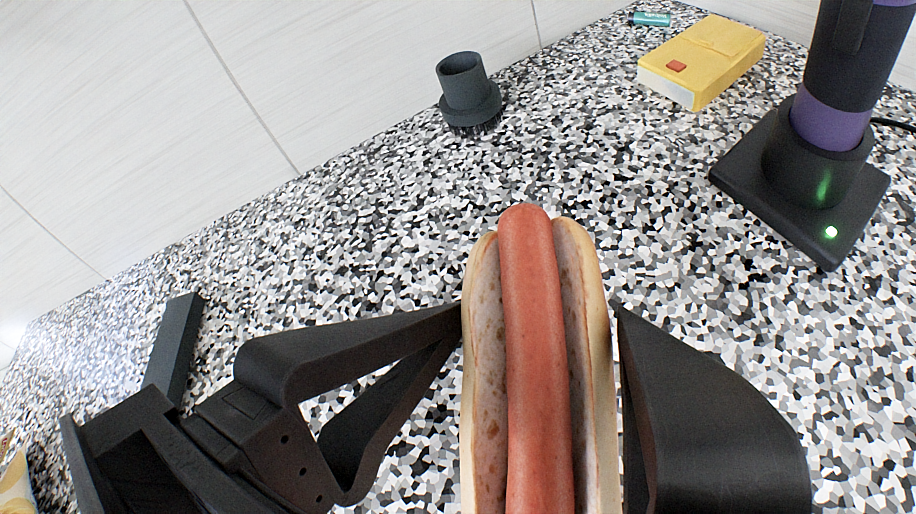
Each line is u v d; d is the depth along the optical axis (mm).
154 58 262
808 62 126
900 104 157
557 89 331
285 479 55
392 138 359
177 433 52
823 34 110
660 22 346
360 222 285
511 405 86
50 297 311
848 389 83
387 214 282
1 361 317
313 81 326
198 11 260
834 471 66
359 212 294
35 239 276
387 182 311
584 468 71
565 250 109
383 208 289
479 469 79
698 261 166
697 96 236
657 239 187
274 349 71
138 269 328
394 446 147
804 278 127
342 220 293
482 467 80
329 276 251
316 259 268
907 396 67
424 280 225
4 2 184
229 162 331
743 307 135
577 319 96
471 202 263
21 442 172
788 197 150
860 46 93
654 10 383
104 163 280
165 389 180
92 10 222
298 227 303
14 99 218
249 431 53
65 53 226
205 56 279
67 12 213
